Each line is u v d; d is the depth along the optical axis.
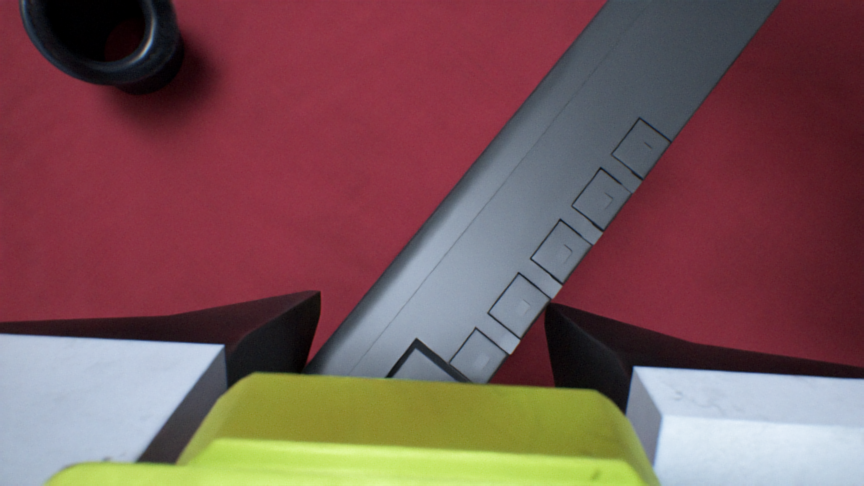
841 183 0.236
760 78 0.240
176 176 0.251
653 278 0.237
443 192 0.244
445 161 0.245
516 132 0.129
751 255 0.236
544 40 0.246
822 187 0.236
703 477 0.070
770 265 0.235
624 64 0.132
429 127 0.246
